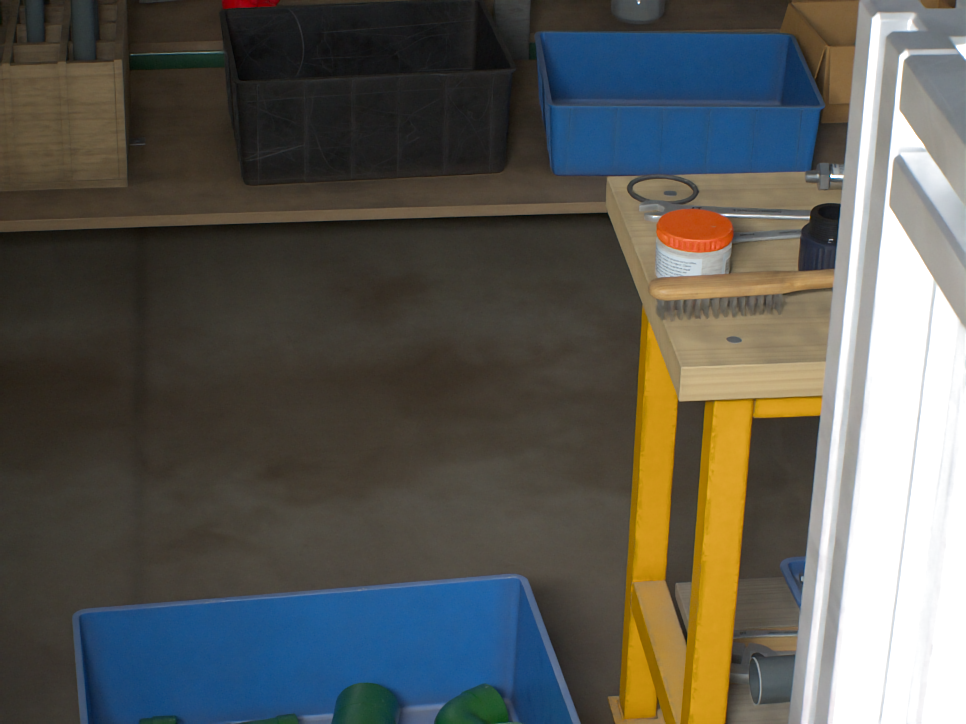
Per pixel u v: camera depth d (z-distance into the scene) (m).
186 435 3.376
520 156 3.702
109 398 3.461
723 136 3.613
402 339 3.638
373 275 3.822
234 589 3.045
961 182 0.522
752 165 3.639
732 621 2.371
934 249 0.544
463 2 3.811
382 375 3.539
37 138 3.523
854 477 0.620
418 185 3.601
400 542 3.150
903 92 0.563
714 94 3.892
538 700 2.702
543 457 3.346
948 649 0.647
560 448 3.369
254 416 3.426
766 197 2.521
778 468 3.334
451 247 3.916
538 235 3.963
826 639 0.654
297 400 3.469
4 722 2.789
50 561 3.089
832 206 2.355
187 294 3.751
